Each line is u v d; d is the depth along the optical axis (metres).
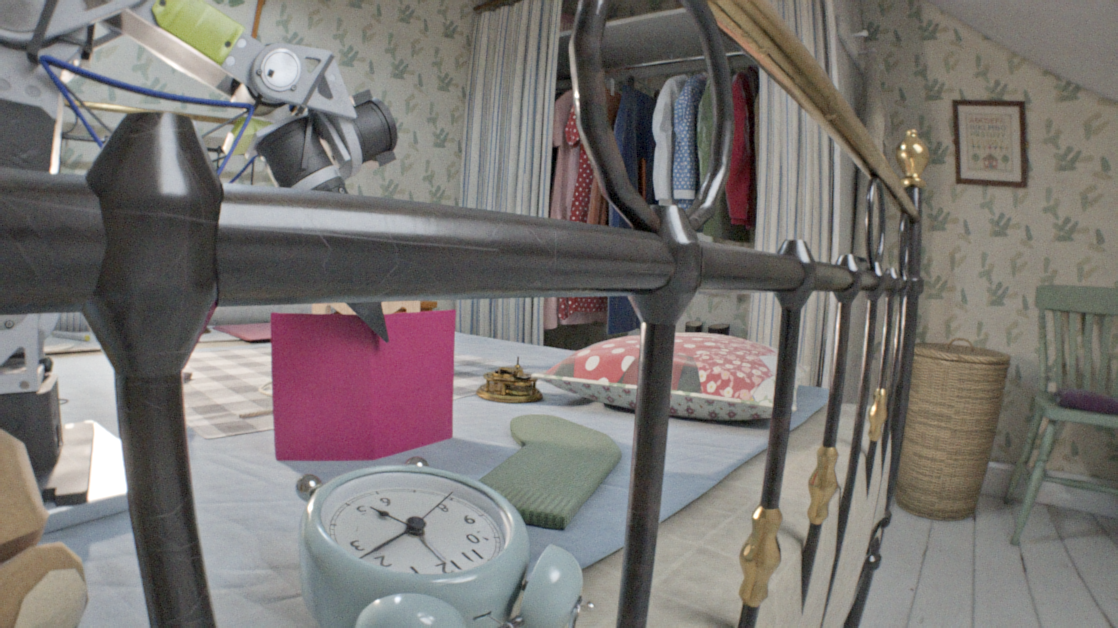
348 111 0.476
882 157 0.457
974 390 1.625
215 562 0.298
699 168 2.213
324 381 0.497
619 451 0.556
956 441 1.662
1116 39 1.333
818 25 1.727
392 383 0.532
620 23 2.263
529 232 0.119
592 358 0.758
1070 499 1.686
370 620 0.205
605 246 0.139
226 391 0.706
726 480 0.536
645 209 0.161
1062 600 1.154
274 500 0.403
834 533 0.517
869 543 0.748
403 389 0.545
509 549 0.264
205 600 0.072
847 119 0.336
